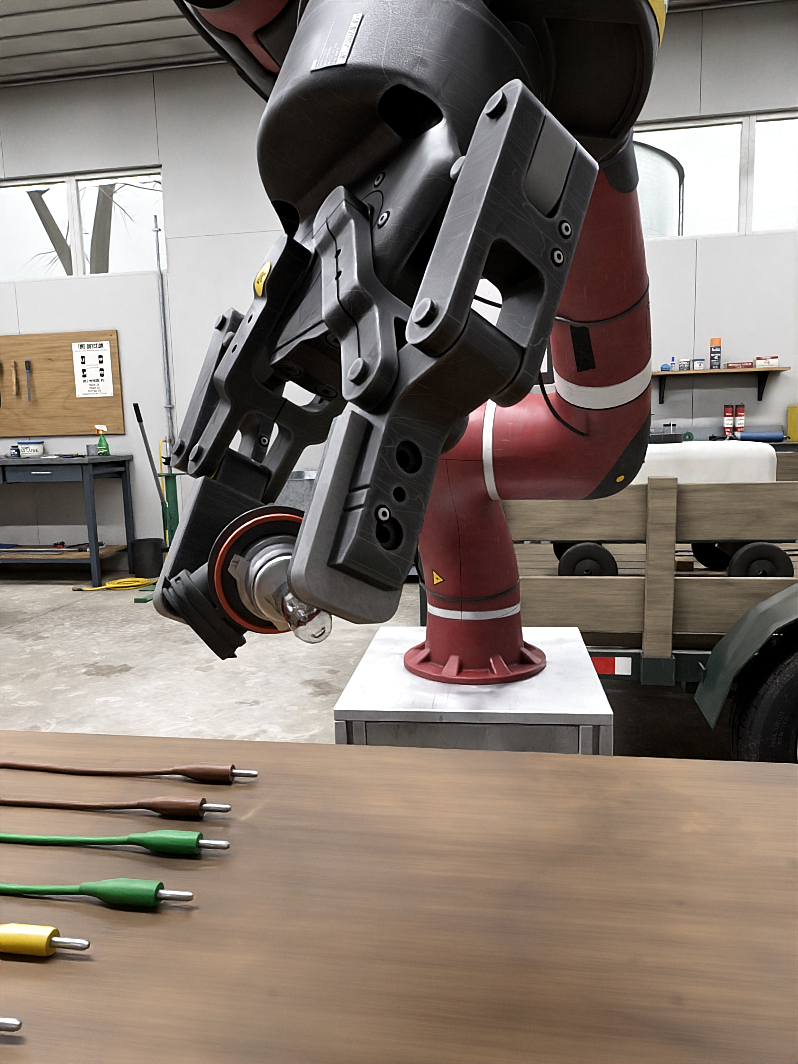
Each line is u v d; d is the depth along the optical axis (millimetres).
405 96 185
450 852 319
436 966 252
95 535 5235
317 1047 220
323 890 295
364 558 137
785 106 4680
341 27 183
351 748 426
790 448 4376
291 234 231
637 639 1956
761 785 370
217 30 388
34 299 5651
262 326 199
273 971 251
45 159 5485
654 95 4788
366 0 185
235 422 203
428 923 274
